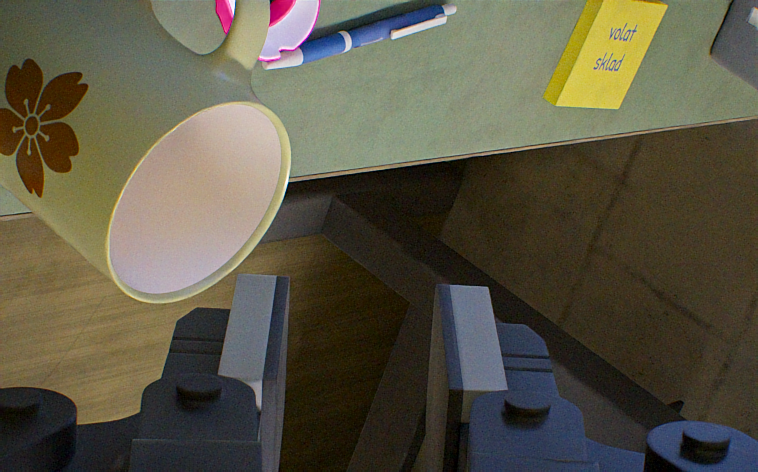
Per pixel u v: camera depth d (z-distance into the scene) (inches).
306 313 95.63
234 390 7.27
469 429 7.16
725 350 89.04
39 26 28.39
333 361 100.28
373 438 89.98
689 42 46.92
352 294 97.89
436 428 8.22
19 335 79.82
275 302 8.38
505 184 97.23
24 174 28.08
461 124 41.17
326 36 35.58
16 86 28.03
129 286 28.04
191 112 26.73
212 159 30.34
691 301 90.03
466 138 41.65
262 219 29.59
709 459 6.92
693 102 48.95
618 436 78.29
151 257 29.64
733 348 88.71
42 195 27.89
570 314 95.37
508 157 96.84
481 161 98.17
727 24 47.43
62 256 79.01
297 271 92.85
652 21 44.01
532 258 96.63
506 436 7.00
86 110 27.20
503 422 7.13
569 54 42.53
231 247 29.67
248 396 7.22
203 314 8.60
